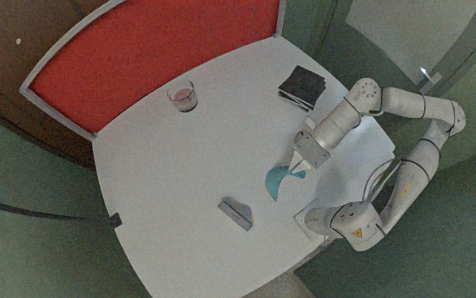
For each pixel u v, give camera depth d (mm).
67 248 455
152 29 535
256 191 617
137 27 478
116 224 550
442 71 386
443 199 434
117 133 729
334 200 589
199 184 631
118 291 590
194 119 738
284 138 693
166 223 573
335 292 575
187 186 628
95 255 638
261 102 762
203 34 715
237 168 651
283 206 592
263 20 818
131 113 770
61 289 234
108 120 749
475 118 254
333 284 654
